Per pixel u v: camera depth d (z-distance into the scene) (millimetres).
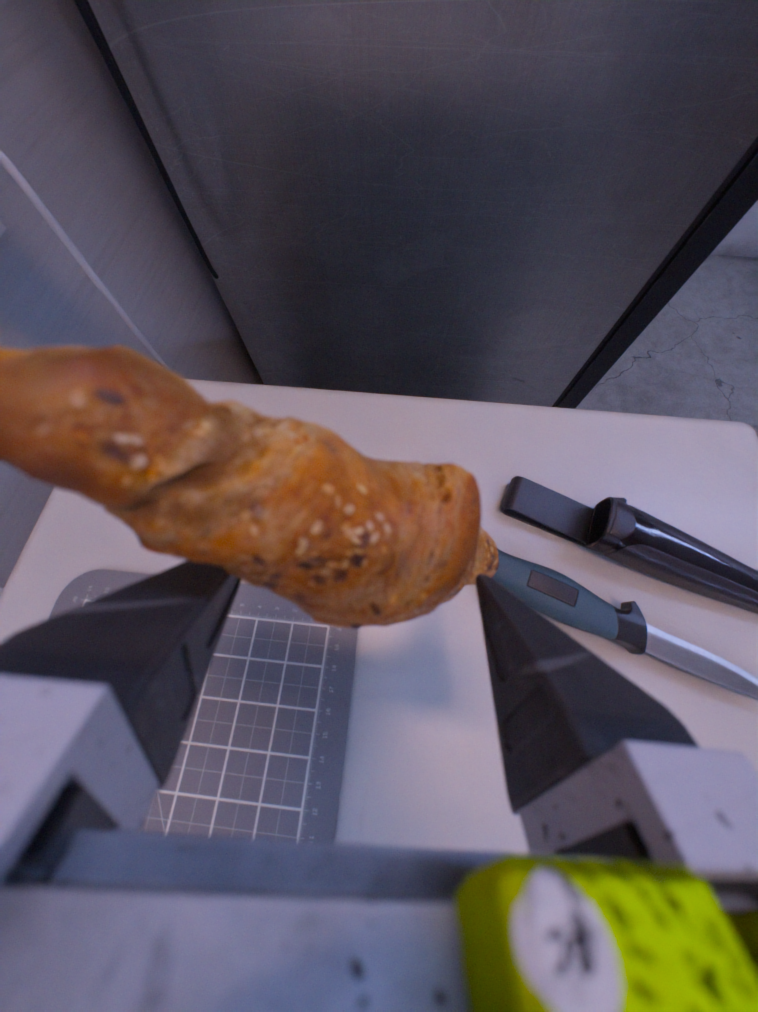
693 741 64
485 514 261
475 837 189
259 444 63
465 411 297
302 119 389
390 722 210
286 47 341
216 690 214
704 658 211
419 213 466
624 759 52
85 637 59
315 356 737
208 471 60
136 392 53
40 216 354
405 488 79
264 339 706
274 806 192
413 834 190
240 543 60
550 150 393
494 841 188
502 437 287
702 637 227
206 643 80
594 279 525
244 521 59
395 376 770
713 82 334
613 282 526
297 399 303
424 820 192
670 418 295
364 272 551
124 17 332
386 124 386
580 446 283
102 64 405
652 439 285
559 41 321
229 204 478
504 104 362
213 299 680
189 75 365
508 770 79
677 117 358
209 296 666
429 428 290
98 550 252
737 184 406
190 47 346
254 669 219
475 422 293
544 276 528
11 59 316
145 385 55
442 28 320
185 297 595
